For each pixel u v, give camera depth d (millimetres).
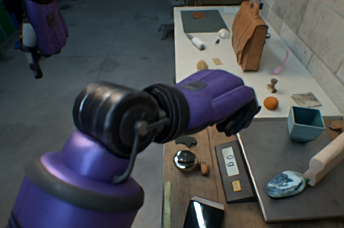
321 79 1130
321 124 649
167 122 286
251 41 1100
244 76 1213
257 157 669
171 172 699
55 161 242
